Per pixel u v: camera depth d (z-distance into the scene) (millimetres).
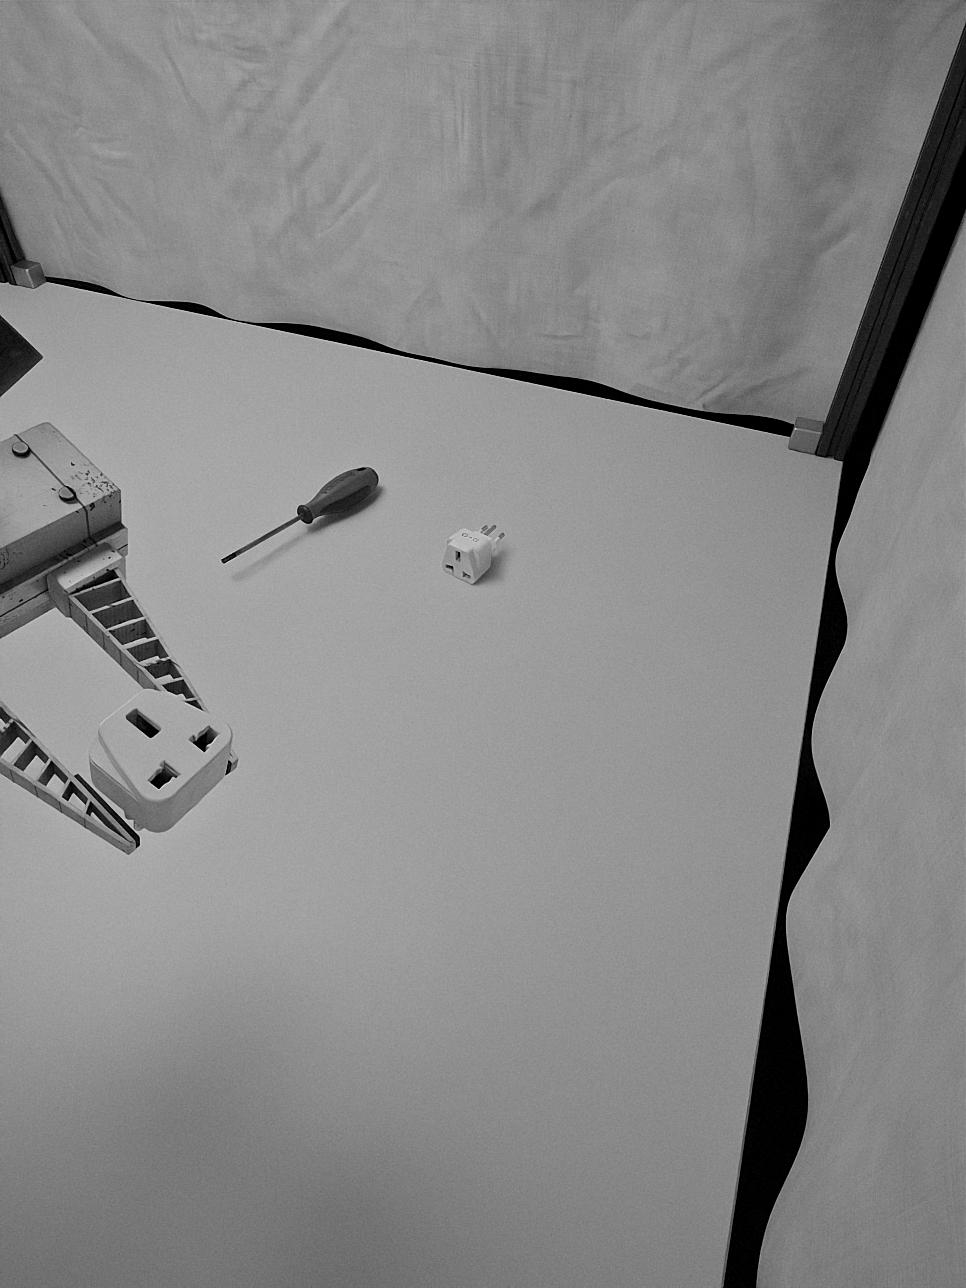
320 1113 455
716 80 760
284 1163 438
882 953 389
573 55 789
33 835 569
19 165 1085
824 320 874
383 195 939
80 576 323
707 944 526
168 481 855
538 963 515
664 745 634
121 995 496
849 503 1352
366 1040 481
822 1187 354
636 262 899
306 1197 428
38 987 498
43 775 287
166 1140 444
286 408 958
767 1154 1180
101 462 876
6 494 312
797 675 687
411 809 590
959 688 345
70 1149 440
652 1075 472
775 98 751
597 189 868
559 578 764
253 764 614
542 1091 465
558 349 1001
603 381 1010
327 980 505
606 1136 450
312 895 543
